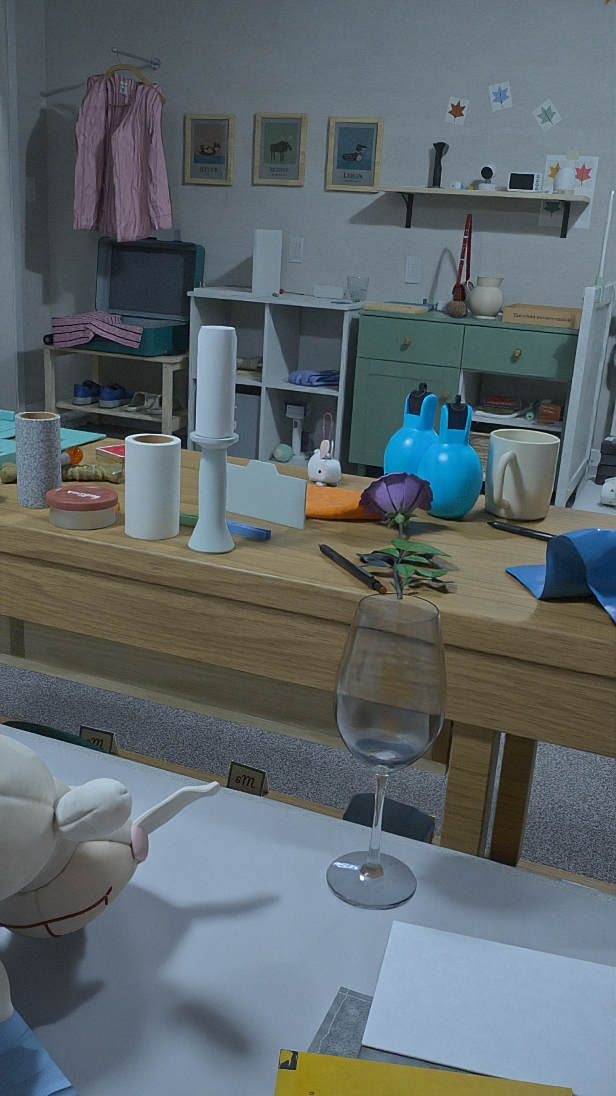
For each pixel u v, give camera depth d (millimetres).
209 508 984
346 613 922
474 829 946
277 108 4444
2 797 539
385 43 4197
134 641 1028
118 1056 588
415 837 1172
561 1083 579
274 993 644
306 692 997
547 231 4157
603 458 3962
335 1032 610
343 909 727
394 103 4249
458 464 1128
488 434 4101
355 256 4492
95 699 2260
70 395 5270
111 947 676
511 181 4049
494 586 949
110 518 1057
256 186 4578
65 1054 587
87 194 4525
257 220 4620
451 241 4315
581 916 736
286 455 4506
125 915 707
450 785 943
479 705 900
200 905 723
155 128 4327
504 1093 566
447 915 728
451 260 4337
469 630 880
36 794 564
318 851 793
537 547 1077
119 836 651
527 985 655
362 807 1198
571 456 3504
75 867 622
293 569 961
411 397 1213
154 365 5031
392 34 4176
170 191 4744
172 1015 621
